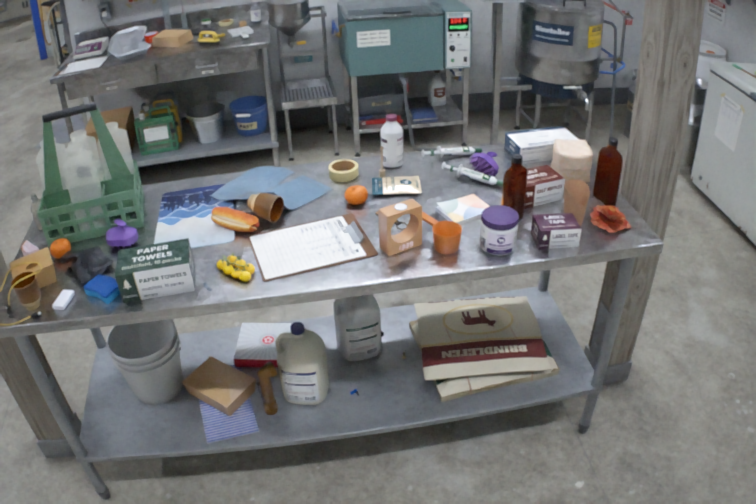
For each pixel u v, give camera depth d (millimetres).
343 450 2304
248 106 4115
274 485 2178
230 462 2263
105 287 1623
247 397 2170
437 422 2087
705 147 3529
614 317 1951
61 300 1599
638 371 2534
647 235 1770
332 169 2073
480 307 2418
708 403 2344
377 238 1806
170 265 1584
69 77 3406
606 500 2040
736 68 3215
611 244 1740
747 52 3780
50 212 1776
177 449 1996
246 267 1676
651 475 2097
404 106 4387
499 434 2328
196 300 1611
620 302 1913
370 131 4107
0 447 2272
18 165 4477
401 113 4287
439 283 1680
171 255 1620
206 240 1828
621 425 2308
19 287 1584
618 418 2338
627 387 2467
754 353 2545
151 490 2148
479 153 2043
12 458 2230
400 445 2313
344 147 4320
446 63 3898
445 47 3837
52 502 2072
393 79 4515
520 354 2198
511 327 2320
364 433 2059
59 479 2164
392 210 1683
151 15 3941
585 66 3799
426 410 2114
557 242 1723
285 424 2085
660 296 2922
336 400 2167
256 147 3925
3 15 9358
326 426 2074
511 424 2363
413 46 3803
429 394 2172
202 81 4287
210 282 1670
